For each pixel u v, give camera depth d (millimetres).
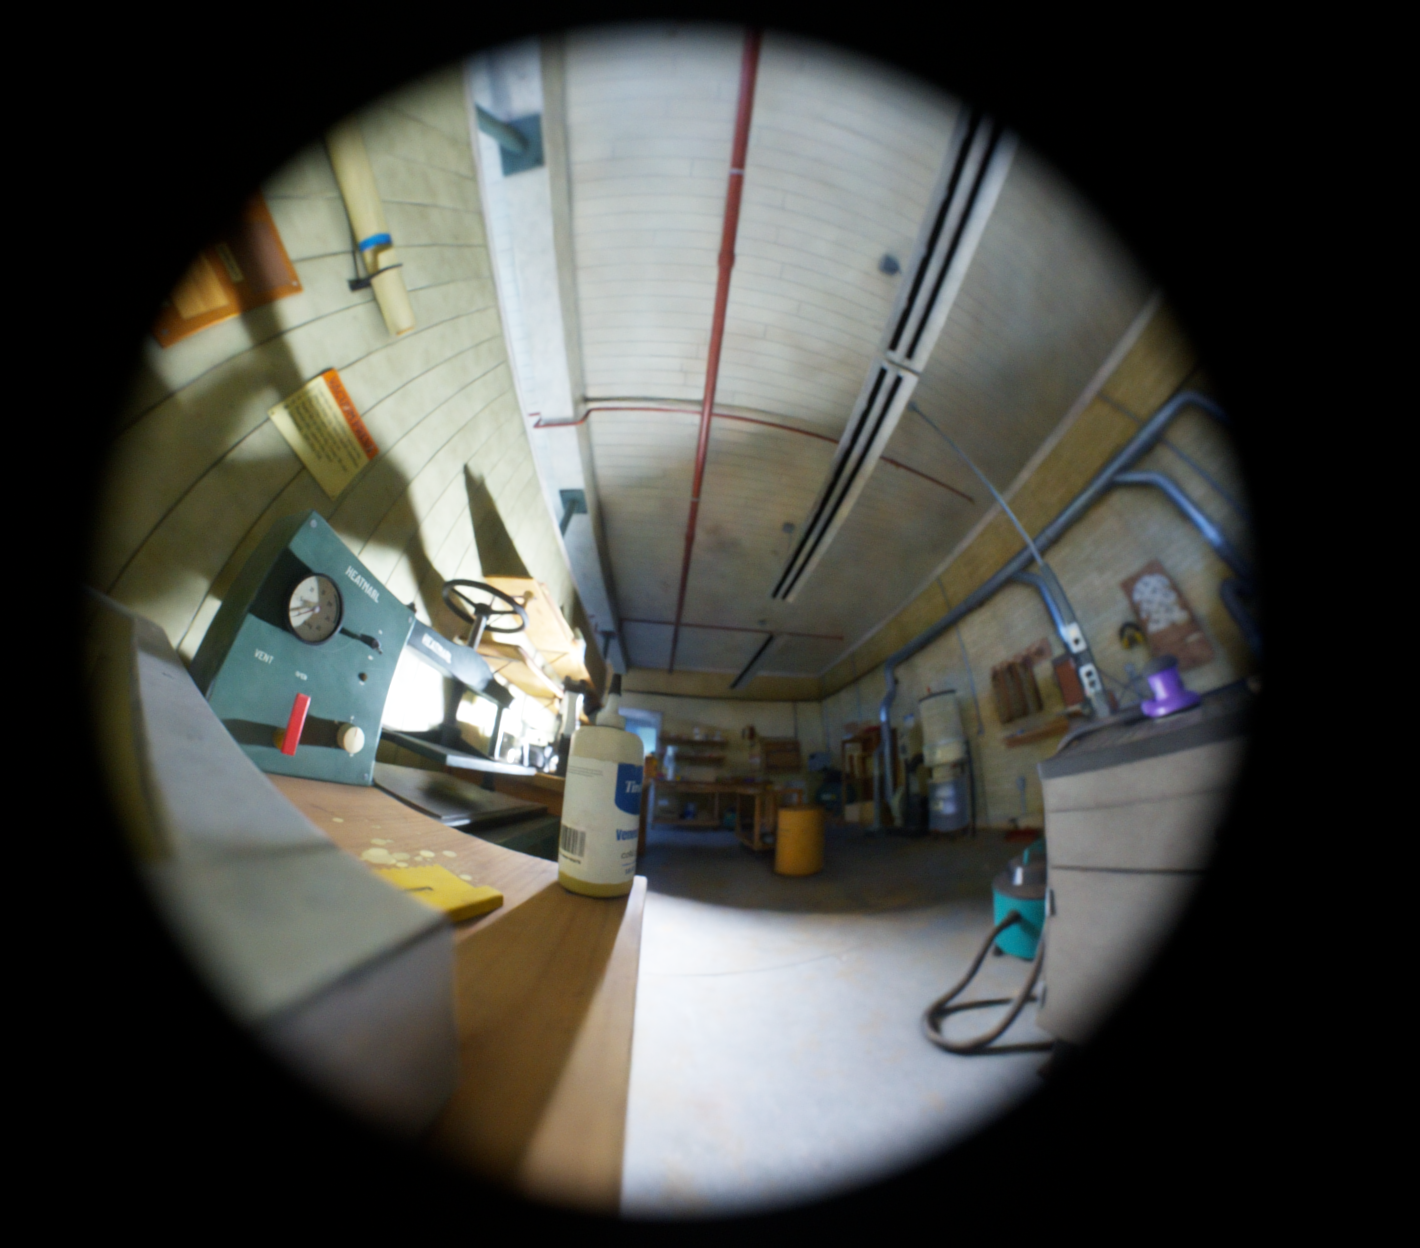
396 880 88
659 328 1320
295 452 236
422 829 187
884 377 1004
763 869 2096
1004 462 1408
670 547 3251
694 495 2379
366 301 216
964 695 2283
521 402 1108
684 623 4729
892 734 3460
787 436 1953
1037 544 1282
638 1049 278
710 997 517
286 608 123
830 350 1268
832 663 5688
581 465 2052
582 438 1944
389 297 237
